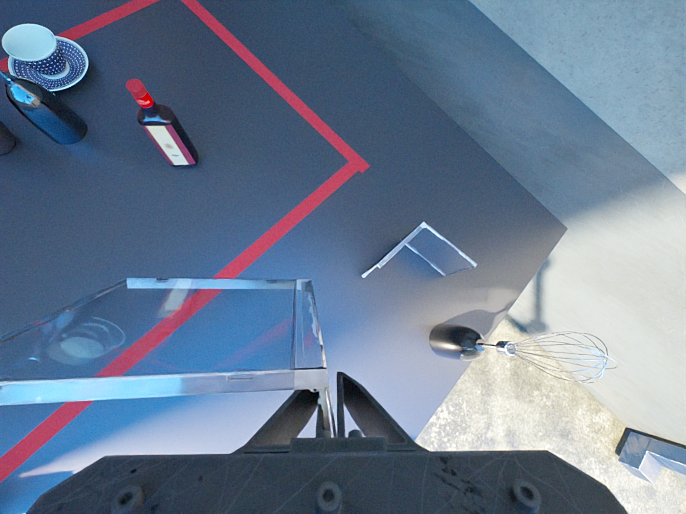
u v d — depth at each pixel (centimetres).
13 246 45.1
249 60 61.1
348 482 5.4
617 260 86.4
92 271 46.2
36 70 49.2
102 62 55.3
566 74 64.5
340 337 50.4
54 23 55.5
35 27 48.6
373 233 56.3
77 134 49.8
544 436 136.6
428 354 52.3
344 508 5.0
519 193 64.9
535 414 138.4
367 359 50.2
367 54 67.2
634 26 52.8
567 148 74.8
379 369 50.2
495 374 139.9
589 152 71.9
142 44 57.7
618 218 77.9
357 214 56.7
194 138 54.7
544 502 5.1
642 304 90.7
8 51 46.8
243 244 51.4
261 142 56.9
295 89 61.4
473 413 133.4
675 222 69.3
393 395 49.5
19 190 47.3
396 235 57.1
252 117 58.0
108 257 47.1
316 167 57.7
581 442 139.0
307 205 55.3
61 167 49.3
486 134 88.1
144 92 37.1
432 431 128.4
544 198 89.2
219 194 52.9
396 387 49.9
